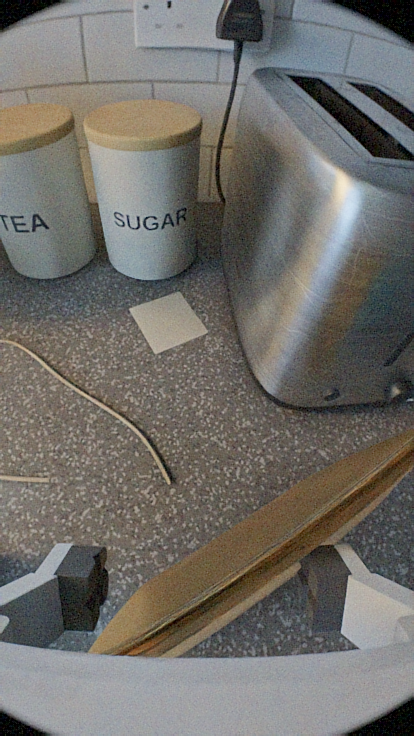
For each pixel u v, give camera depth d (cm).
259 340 26.7
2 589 7.4
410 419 29.2
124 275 38.2
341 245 16.6
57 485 24.9
